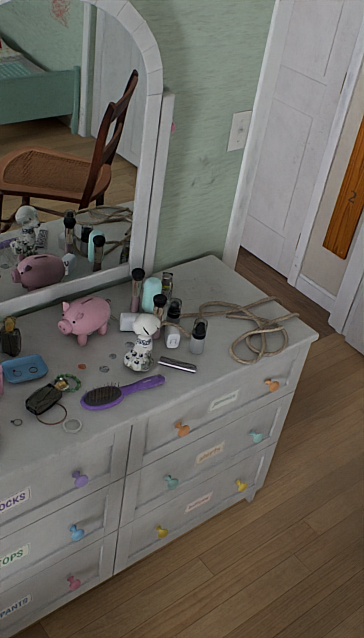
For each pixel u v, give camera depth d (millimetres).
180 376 1657
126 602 2020
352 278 3029
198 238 2063
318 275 3308
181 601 2044
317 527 2313
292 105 3098
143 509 1842
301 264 3360
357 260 2973
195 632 1974
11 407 1511
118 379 1623
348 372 2974
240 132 1889
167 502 1908
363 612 2087
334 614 2070
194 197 1944
